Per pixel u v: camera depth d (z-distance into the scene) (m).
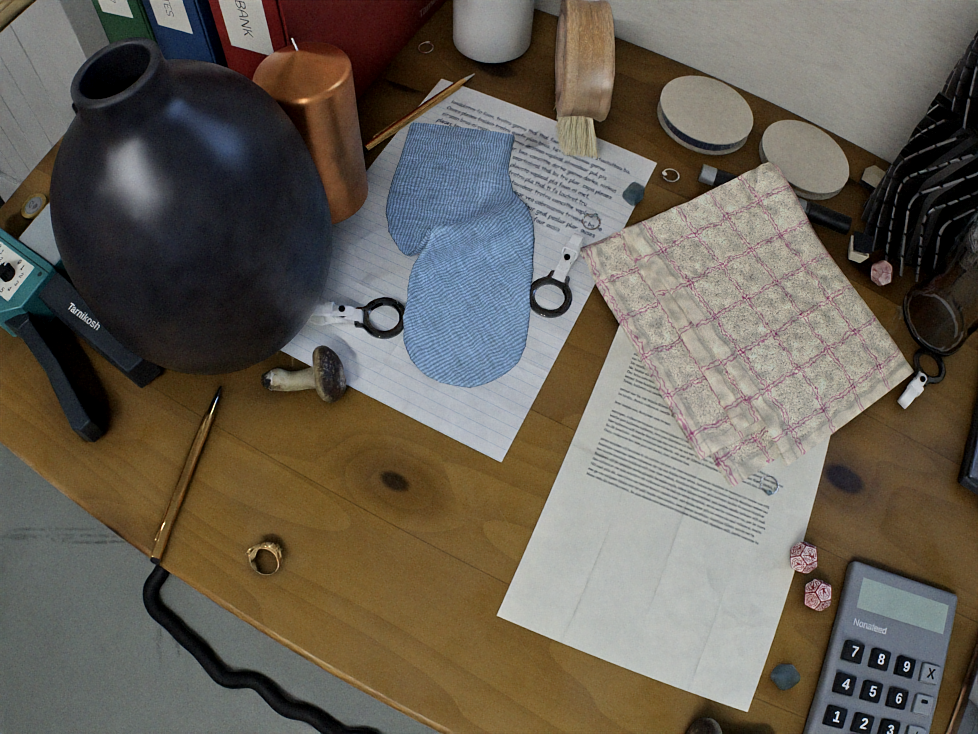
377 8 0.578
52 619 1.257
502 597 0.460
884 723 0.409
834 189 0.596
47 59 0.868
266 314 0.425
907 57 0.529
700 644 0.448
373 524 0.476
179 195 0.343
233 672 1.229
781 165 0.604
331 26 0.529
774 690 0.436
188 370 0.450
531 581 0.464
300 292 0.441
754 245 0.558
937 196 0.501
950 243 0.519
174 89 0.334
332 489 0.485
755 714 0.429
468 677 0.438
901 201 0.526
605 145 0.614
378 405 0.511
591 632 0.451
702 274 0.545
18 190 0.587
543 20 0.685
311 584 0.458
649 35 0.664
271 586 0.456
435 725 0.425
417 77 0.643
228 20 0.491
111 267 0.354
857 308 0.539
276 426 0.502
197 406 0.505
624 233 0.561
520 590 0.461
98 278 0.362
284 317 0.442
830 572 0.469
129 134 0.324
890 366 0.522
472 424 0.507
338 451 0.496
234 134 0.357
